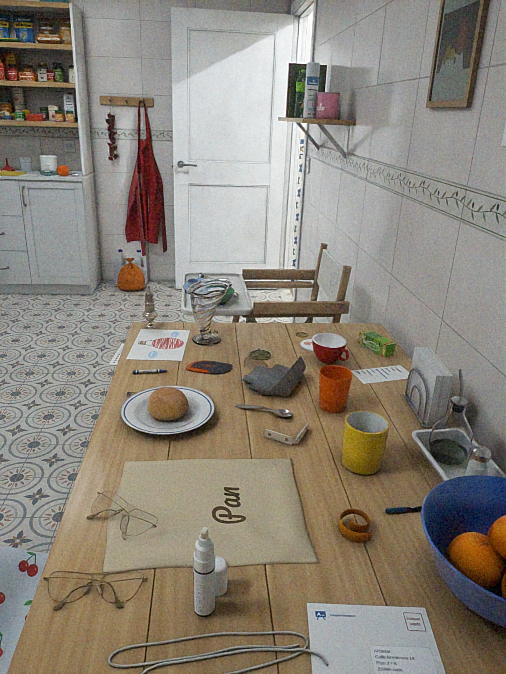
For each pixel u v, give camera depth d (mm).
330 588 726
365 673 613
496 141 1064
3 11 3637
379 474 967
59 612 673
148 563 750
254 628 664
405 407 1199
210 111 3804
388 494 916
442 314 1313
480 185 1128
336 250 2403
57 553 763
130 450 1005
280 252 4323
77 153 4048
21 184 3708
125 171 4131
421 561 777
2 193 3721
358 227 2052
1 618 932
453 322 1253
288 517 841
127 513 823
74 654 621
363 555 784
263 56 3702
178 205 4030
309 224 3045
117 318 3655
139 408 1132
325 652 636
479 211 1132
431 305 1378
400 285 1601
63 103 3902
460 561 695
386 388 1281
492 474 951
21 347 3153
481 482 803
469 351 1175
